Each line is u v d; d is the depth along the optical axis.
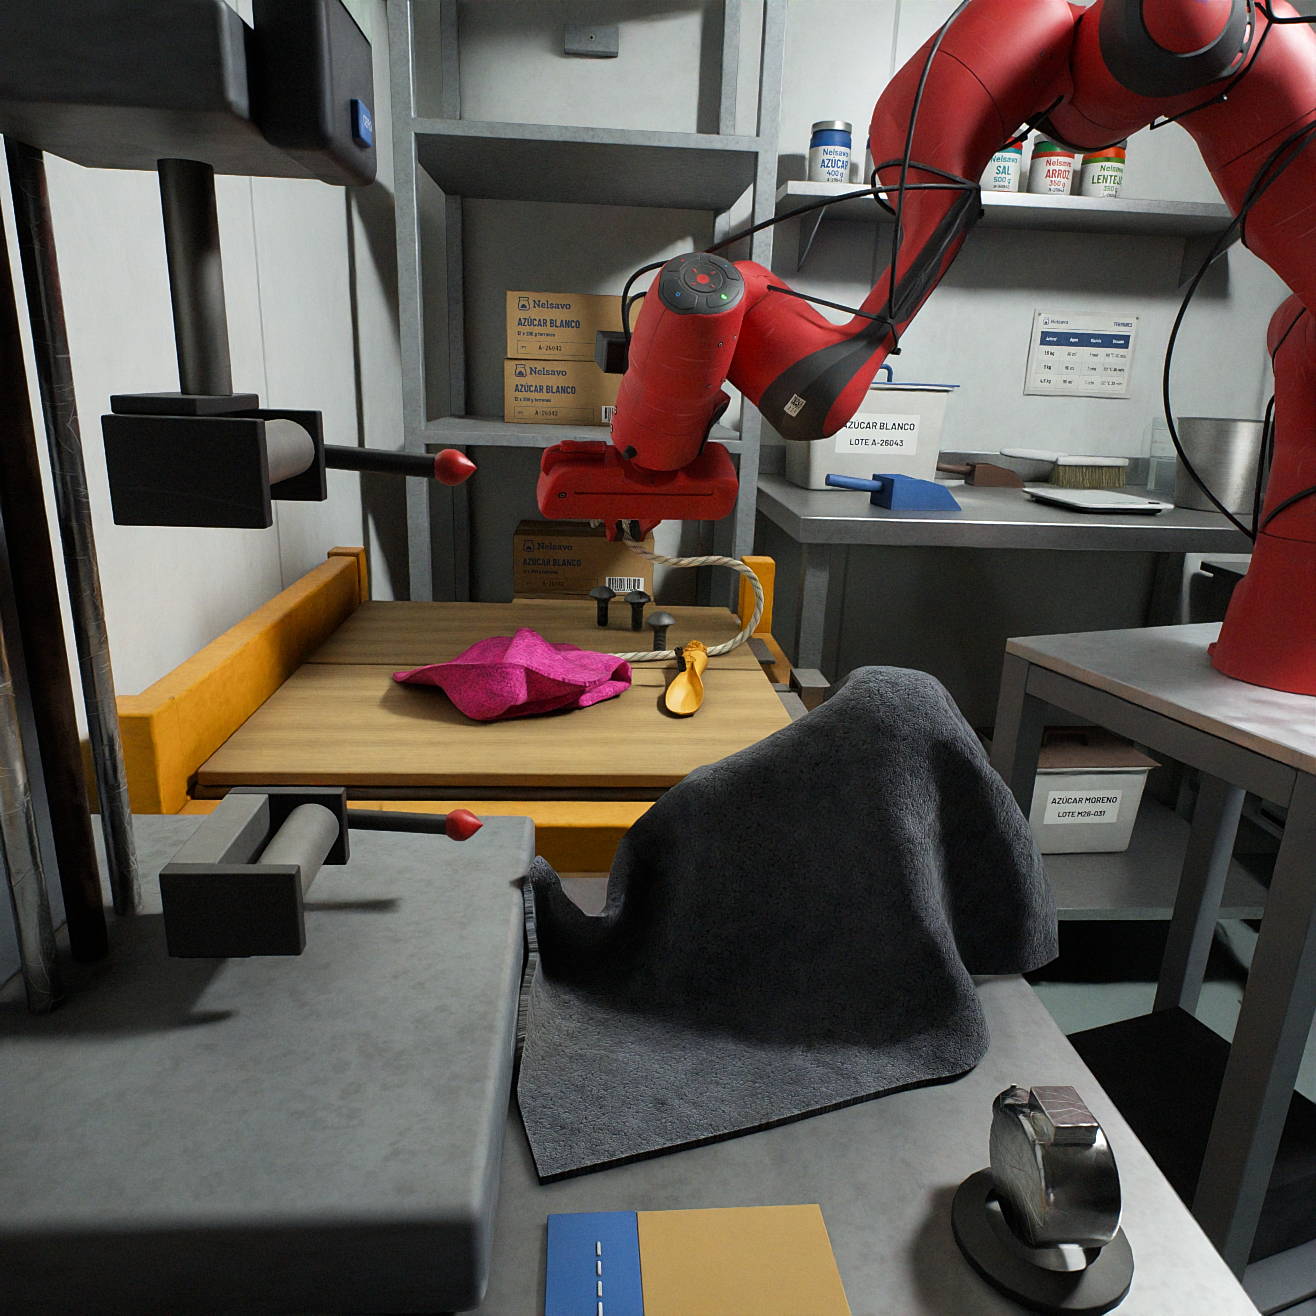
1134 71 0.770
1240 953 1.988
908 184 0.785
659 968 0.477
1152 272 2.003
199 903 0.366
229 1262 0.292
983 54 0.796
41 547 0.360
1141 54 0.757
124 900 0.439
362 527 1.543
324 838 0.415
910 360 2.020
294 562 1.190
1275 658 0.928
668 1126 0.392
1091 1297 0.324
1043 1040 0.459
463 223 1.886
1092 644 1.068
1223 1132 0.863
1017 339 2.023
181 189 0.325
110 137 0.319
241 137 0.312
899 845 0.442
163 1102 0.333
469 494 2.037
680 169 1.514
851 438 1.743
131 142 0.325
